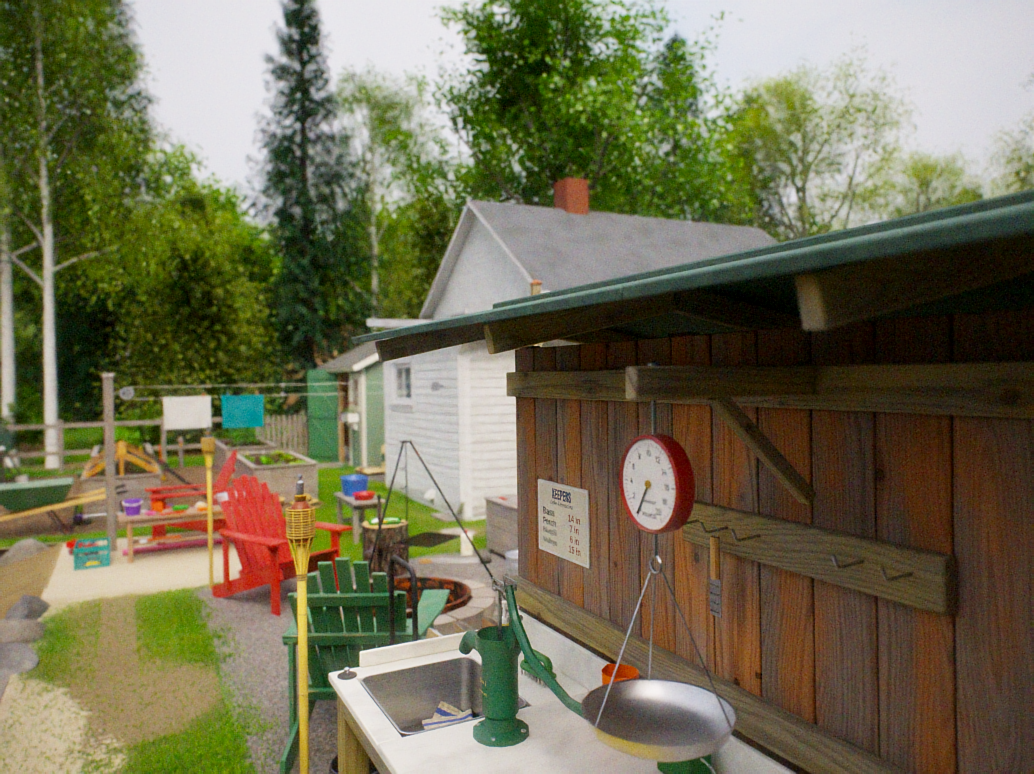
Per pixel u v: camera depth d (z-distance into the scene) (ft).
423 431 35.416
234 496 21.232
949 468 4.346
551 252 48.191
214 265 56.992
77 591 21.968
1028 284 5.144
